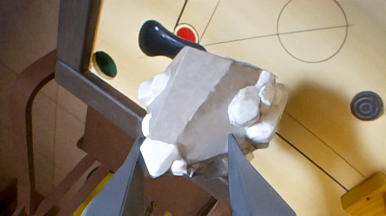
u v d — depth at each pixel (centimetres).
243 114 19.4
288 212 15.3
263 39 30.8
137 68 41.1
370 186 34.4
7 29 144.7
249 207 15.7
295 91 33.2
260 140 21.2
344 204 37.6
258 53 32.1
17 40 147.0
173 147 18.3
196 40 34.3
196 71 19.0
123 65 41.8
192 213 102.0
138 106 45.7
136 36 37.5
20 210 92.7
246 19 30.1
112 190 16.6
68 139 188.4
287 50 30.4
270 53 31.5
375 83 28.4
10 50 155.0
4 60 163.5
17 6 130.9
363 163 35.0
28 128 71.1
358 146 33.9
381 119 30.5
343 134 33.9
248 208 15.7
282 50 30.7
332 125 33.8
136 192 18.6
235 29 31.4
